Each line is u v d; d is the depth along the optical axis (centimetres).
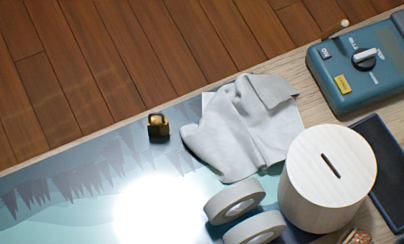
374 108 94.3
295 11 190.2
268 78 93.8
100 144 91.4
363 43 94.4
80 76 181.2
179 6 190.5
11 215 87.2
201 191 88.8
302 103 94.5
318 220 81.9
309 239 86.3
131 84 180.4
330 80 92.1
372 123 92.3
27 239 86.0
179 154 90.9
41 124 175.5
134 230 86.6
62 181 89.2
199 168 90.1
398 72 92.6
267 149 88.6
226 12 189.8
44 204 87.9
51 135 174.3
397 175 89.2
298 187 78.5
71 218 87.2
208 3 191.0
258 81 92.3
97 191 88.7
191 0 191.4
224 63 183.2
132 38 186.1
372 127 92.0
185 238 86.2
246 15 189.5
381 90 91.7
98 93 179.2
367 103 92.7
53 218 87.1
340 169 79.4
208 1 191.3
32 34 186.4
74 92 179.3
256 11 190.1
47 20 188.3
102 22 188.2
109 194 88.5
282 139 91.7
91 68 182.3
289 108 93.9
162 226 86.9
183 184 89.2
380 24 95.7
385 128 92.0
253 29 187.7
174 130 92.3
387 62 93.2
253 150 88.8
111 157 90.6
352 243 80.8
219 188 89.0
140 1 191.1
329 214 79.6
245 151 90.4
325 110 94.1
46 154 91.1
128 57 183.7
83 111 177.1
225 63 183.2
